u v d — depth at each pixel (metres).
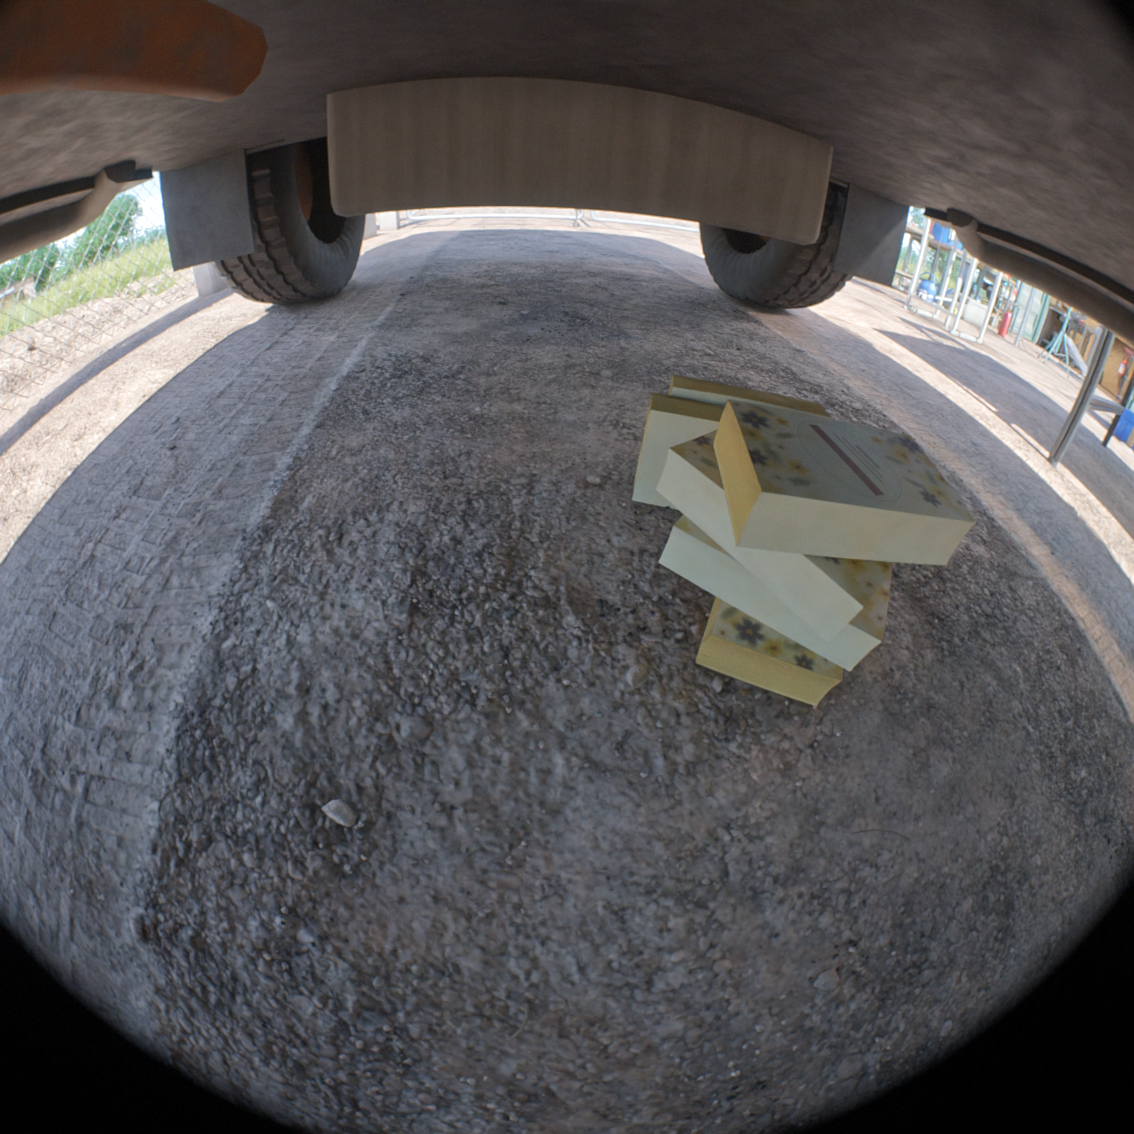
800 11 0.125
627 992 0.094
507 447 0.508
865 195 0.676
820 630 0.212
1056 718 0.150
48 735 0.120
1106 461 0.629
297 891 0.125
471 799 0.198
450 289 1.179
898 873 0.117
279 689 0.237
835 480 0.212
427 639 0.292
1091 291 0.269
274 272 0.842
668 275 1.569
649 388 0.664
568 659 0.286
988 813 0.119
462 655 0.284
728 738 0.231
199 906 0.088
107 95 0.116
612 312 1.026
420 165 0.418
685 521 0.297
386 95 0.357
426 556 0.361
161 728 0.181
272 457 0.465
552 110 0.395
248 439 0.495
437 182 0.433
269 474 0.437
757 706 0.249
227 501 0.392
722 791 0.200
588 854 0.171
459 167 0.426
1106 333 0.347
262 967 0.071
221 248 0.621
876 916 0.096
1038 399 1.027
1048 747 0.132
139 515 0.351
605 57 0.285
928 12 0.066
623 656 0.289
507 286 1.220
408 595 0.324
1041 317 3.743
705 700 0.257
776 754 0.216
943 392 0.830
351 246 1.196
